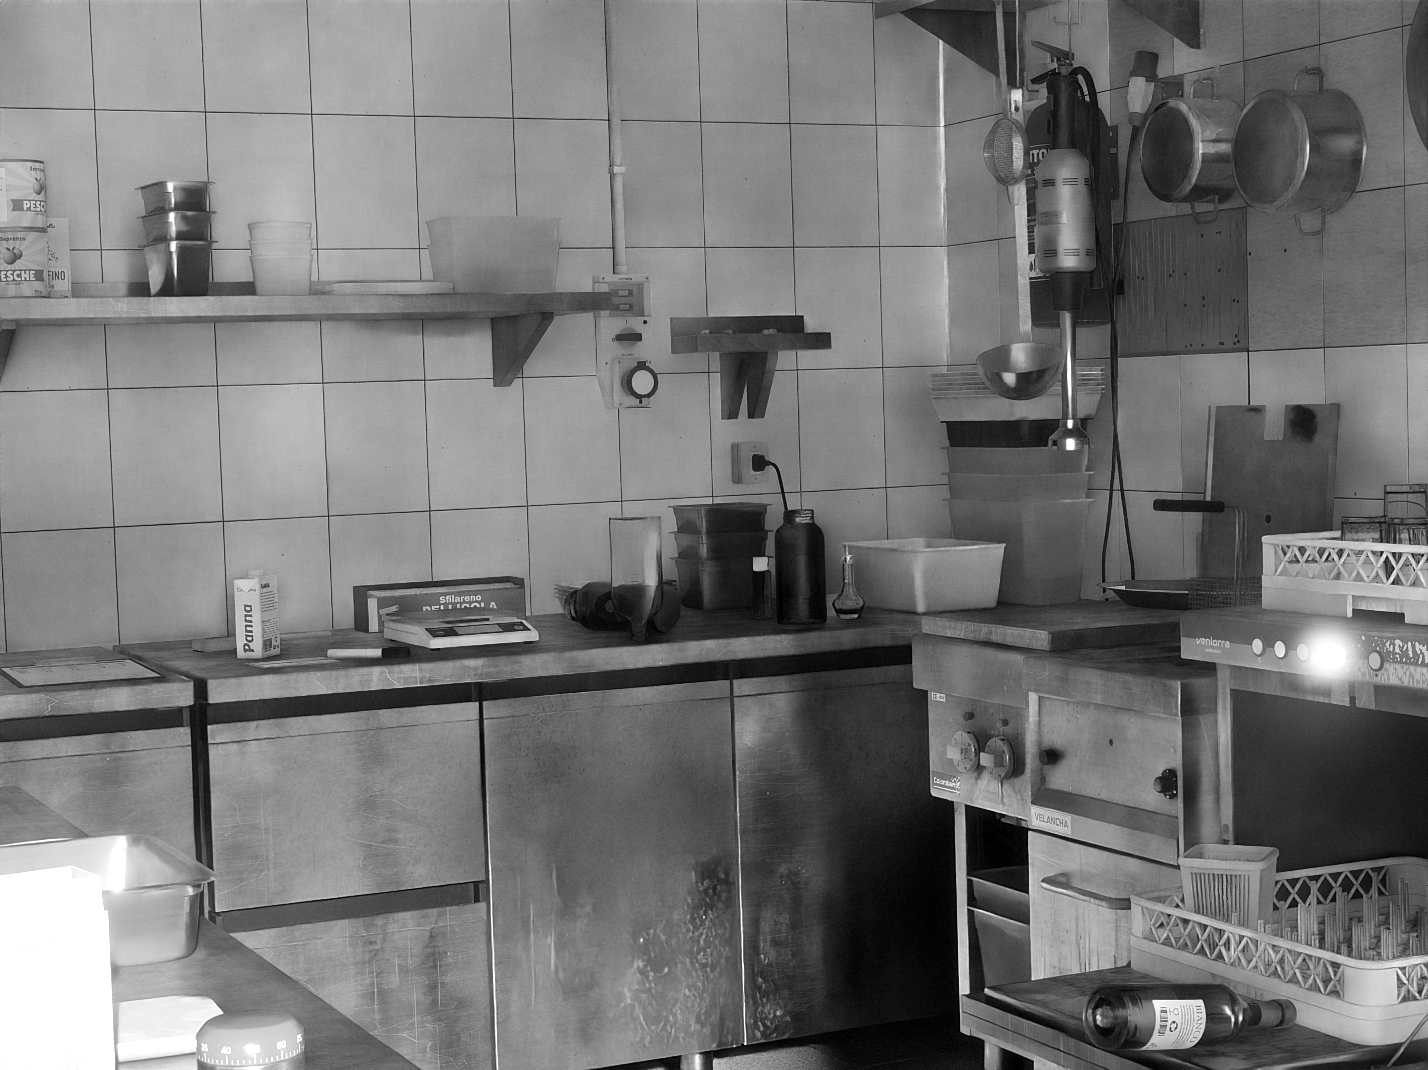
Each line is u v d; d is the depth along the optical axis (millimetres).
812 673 4429
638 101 4997
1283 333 4311
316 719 4044
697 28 5048
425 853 4133
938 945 4563
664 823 4317
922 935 4548
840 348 5215
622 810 4282
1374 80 4068
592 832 4260
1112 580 4815
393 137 4783
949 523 5345
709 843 4355
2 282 4240
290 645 4448
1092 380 4762
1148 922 3405
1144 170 4461
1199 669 3792
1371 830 3583
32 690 3852
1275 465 4252
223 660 4219
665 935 4326
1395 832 3602
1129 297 4723
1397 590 3196
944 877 4563
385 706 4126
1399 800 3603
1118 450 4504
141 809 3928
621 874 4286
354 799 4076
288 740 4025
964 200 5228
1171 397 4612
